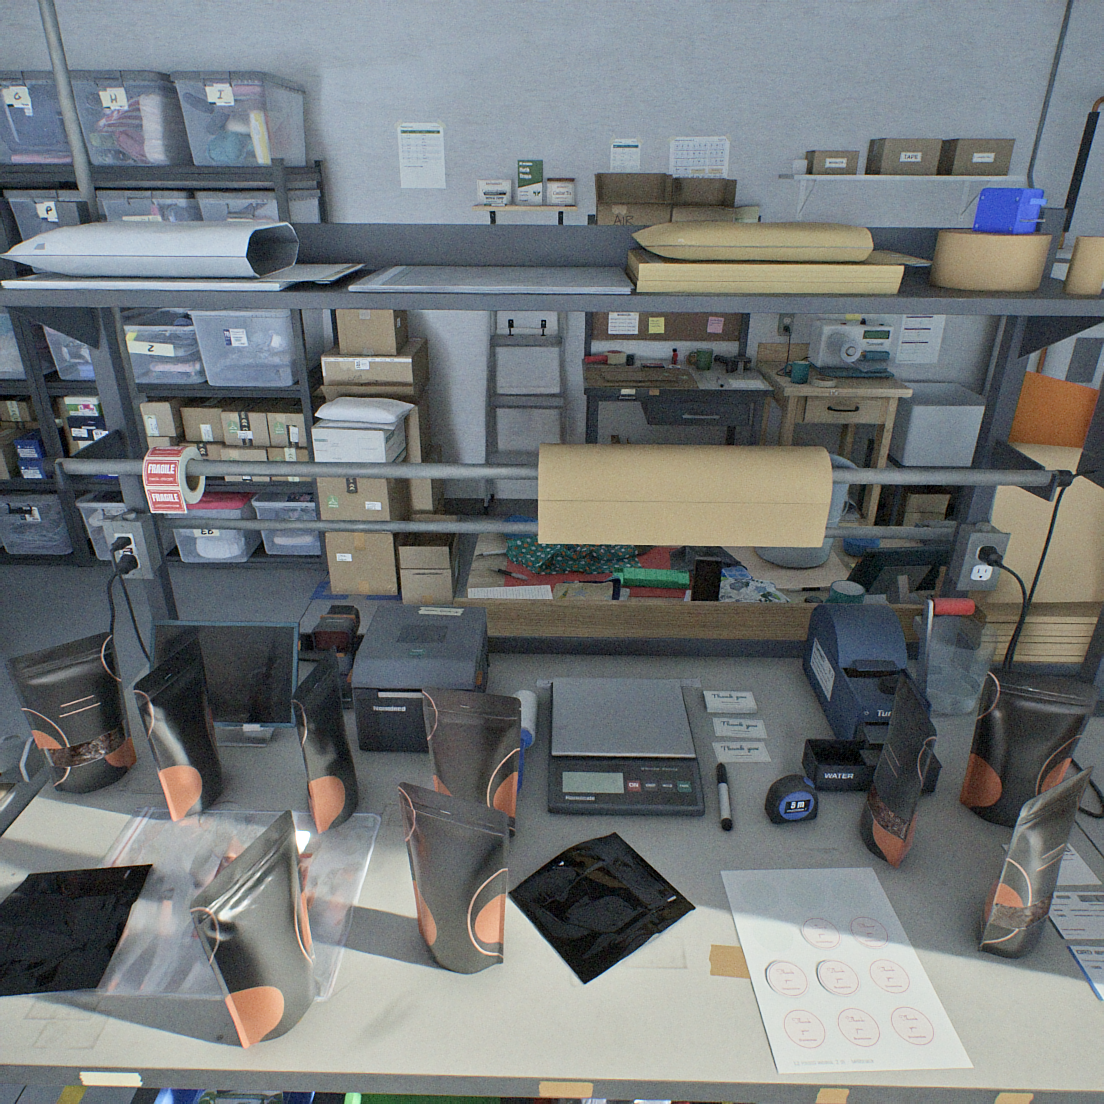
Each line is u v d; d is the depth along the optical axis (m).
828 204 3.875
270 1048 0.893
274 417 3.654
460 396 4.313
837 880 1.109
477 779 1.117
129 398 1.418
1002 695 1.153
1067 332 1.197
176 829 1.188
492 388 4.230
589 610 1.848
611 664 1.593
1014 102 3.677
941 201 3.859
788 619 1.847
